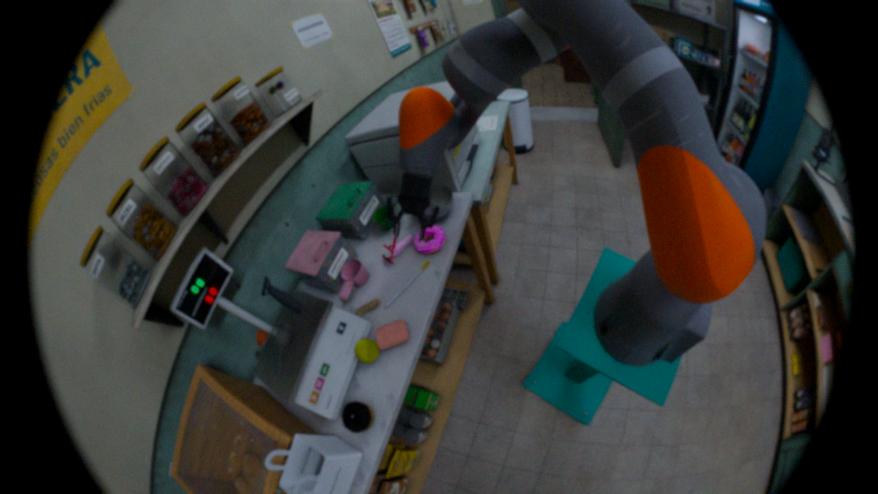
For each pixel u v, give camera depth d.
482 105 0.424
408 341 0.627
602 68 0.212
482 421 1.133
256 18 0.456
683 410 0.734
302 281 0.895
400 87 1.343
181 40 0.259
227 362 0.602
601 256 0.609
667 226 0.200
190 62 0.329
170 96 0.318
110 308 0.231
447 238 0.793
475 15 1.784
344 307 0.756
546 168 2.095
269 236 0.767
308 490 0.366
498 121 1.358
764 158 0.725
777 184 0.732
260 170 0.693
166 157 0.307
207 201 0.413
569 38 0.213
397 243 0.848
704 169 0.149
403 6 1.164
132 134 0.244
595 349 0.483
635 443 0.769
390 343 0.612
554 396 1.084
